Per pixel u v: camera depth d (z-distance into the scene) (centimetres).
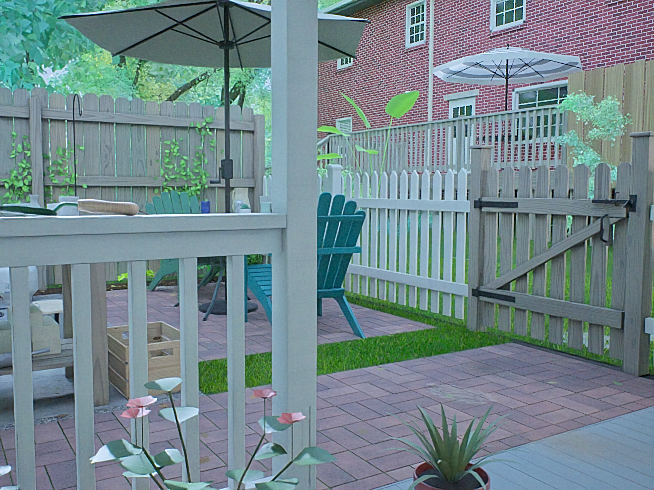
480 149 402.8
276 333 168.6
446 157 1138.7
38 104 563.9
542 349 373.2
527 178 376.9
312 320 167.1
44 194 580.2
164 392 285.9
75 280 138.0
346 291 579.1
